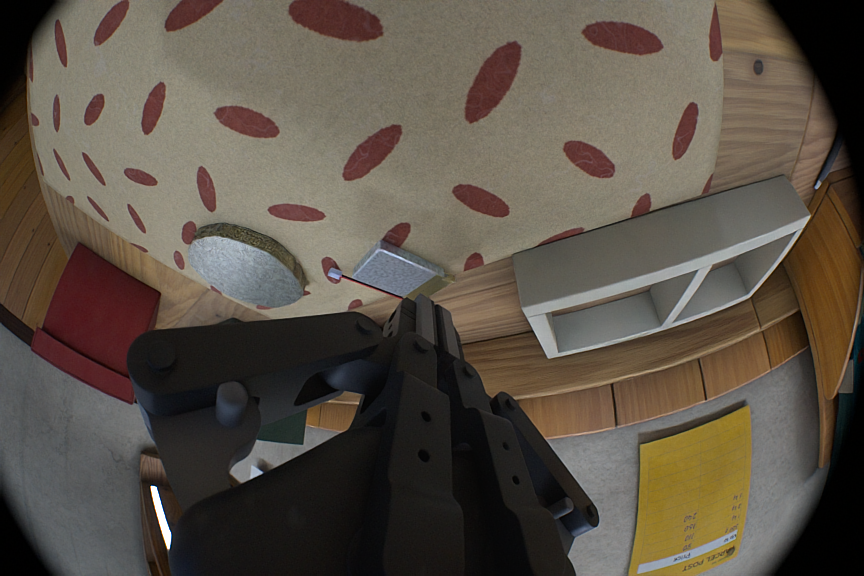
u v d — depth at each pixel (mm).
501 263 139
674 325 134
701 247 68
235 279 147
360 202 106
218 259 127
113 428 345
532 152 79
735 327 101
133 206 94
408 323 94
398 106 69
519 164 84
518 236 119
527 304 114
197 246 116
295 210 110
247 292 162
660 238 84
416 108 69
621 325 159
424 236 123
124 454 344
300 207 108
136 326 166
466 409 62
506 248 128
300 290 156
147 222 107
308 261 145
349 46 51
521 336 227
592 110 59
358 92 64
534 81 56
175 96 51
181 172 82
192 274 163
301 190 99
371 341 64
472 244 126
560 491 54
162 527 204
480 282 158
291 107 67
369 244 131
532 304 113
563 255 113
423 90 64
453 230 118
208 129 68
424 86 63
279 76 56
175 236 122
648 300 150
